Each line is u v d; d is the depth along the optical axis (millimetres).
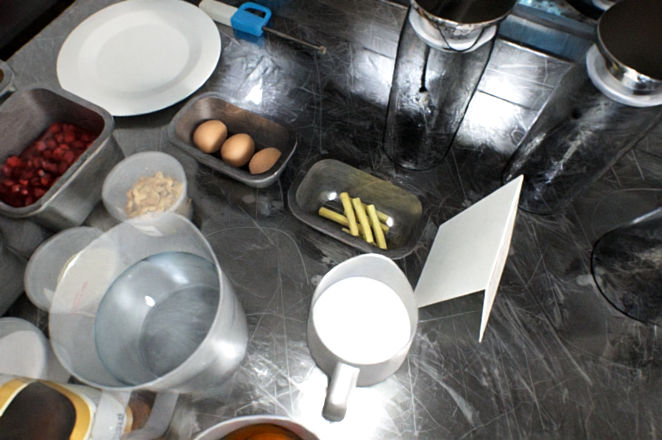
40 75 710
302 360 507
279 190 609
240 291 545
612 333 517
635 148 634
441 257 515
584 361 503
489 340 515
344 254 565
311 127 657
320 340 372
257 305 537
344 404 361
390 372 427
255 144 637
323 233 579
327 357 390
